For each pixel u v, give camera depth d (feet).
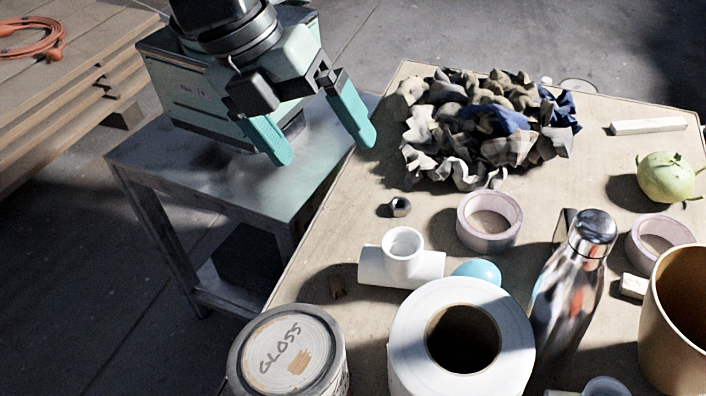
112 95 6.138
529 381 1.951
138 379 4.161
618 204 2.700
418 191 2.650
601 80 8.153
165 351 4.348
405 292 2.198
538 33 9.147
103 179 5.728
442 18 9.264
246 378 1.473
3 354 4.231
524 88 2.934
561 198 2.699
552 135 2.661
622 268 2.389
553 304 1.630
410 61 3.578
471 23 9.213
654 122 3.190
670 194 2.591
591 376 1.986
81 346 4.324
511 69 8.168
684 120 3.234
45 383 4.088
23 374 4.127
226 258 4.139
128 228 5.261
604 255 1.480
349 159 2.788
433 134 2.738
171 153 3.265
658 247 2.502
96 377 4.160
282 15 3.145
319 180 3.198
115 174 3.296
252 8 1.326
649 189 2.635
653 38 9.389
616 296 2.271
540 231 2.517
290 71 1.399
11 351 4.253
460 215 2.397
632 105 3.401
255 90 1.371
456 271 2.112
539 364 1.886
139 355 4.305
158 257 5.033
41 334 4.375
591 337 2.111
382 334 2.045
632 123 3.162
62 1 6.569
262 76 1.392
